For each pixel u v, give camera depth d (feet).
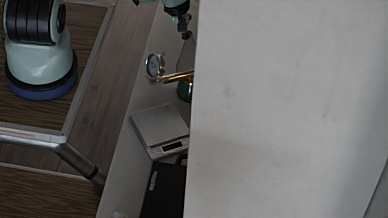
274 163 3.087
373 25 2.444
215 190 3.298
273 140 2.975
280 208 3.328
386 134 2.843
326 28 2.488
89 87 9.871
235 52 2.640
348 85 2.675
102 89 9.858
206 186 3.286
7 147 9.087
